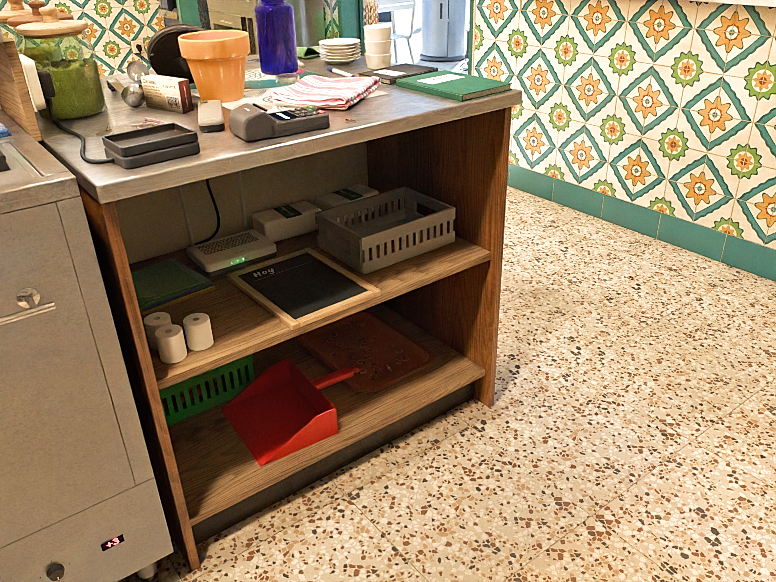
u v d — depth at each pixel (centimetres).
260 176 178.3
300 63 175.7
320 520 153.9
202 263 157.1
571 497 158.0
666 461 167.5
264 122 116.1
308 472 161.6
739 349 209.1
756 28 224.1
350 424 164.4
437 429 180.2
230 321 140.3
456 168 166.7
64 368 106.7
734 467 165.1
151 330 129.5
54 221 97.6
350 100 135.3
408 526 151.7
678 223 269.8
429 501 158.1
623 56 266.2
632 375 198.8
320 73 167.5
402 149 181.9
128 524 125.6
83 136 122.8
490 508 155.7
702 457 168.4
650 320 225.2
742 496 156.9
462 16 622.9
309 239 175.3
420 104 137.1
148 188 104.1
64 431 110.8
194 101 144.7
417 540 148.3
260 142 116.5
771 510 153.0
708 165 252.3
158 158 107.5
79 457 114.2
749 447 171.0
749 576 138.1
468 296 178.9
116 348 110.8
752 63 228.6
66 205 97.7
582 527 150.2
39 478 111.2
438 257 164.1
